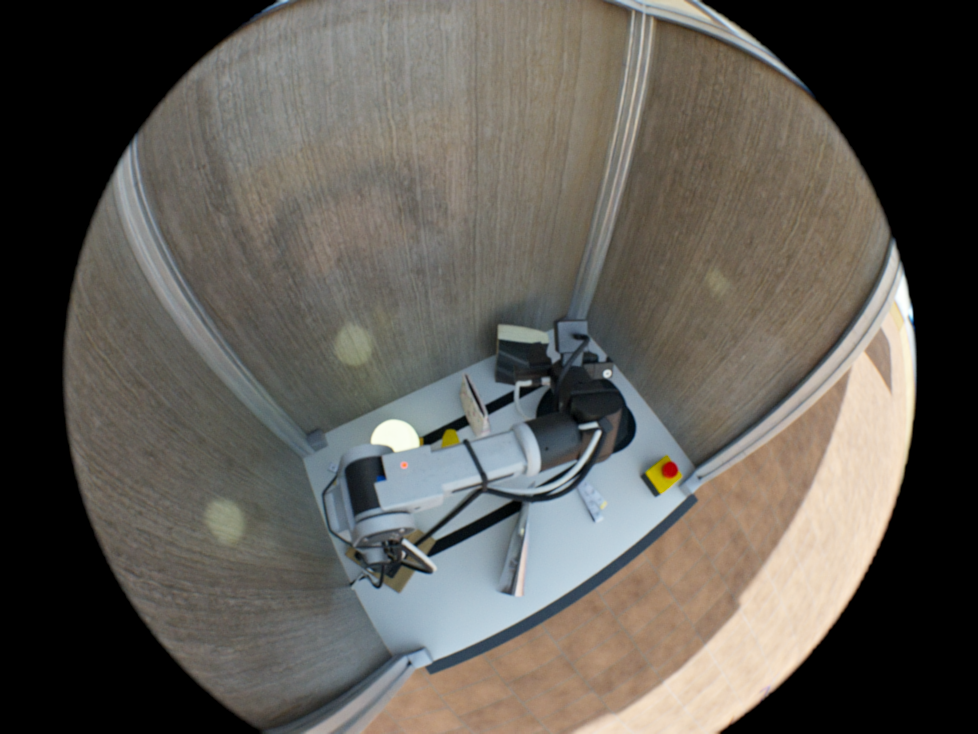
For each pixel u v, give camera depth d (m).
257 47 0.151
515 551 0.567
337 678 0.283
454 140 0.423
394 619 0.566
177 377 0.308
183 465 0.258
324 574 0.504
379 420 0.826
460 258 0.620
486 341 0.874
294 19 0.144
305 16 0.149
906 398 1.745
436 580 0.624
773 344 0.454
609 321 0.881
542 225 0.656
